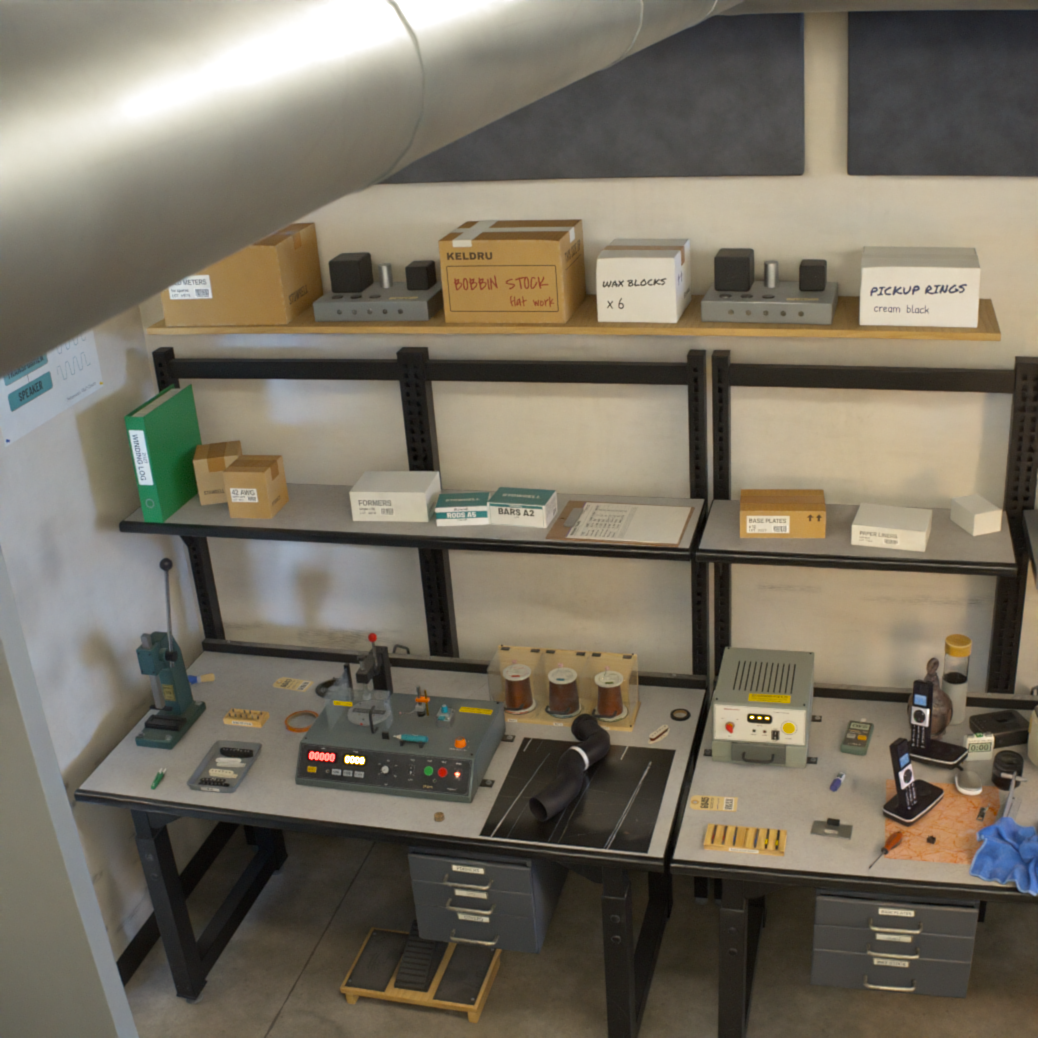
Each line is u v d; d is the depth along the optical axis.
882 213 3.027
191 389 3.501
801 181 3.044
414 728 3.250
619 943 3.071
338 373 3.419
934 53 2.796
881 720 3.300
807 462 3.333
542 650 3.450
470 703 3.341
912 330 2.836
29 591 3.196
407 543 3.205
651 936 3.585
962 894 2.694
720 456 3.290
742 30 2.881
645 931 3.606
